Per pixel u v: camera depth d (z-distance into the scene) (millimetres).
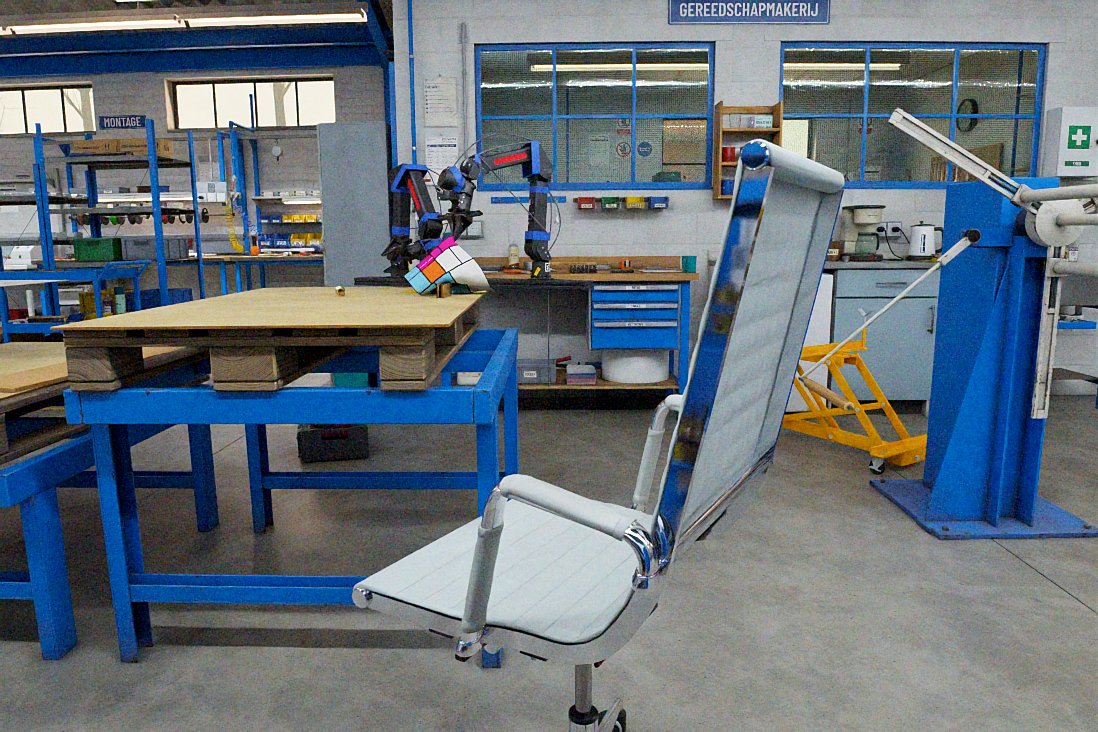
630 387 4258
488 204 4707
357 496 3048
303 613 2088
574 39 4525
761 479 1225
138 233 7865
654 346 4192
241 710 1649
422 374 1593
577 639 922
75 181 7782
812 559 2411
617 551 1194
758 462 1171
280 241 7540
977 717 1593
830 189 1037
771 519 2760
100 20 5982
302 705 1669
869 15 4466
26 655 1860
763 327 1009
